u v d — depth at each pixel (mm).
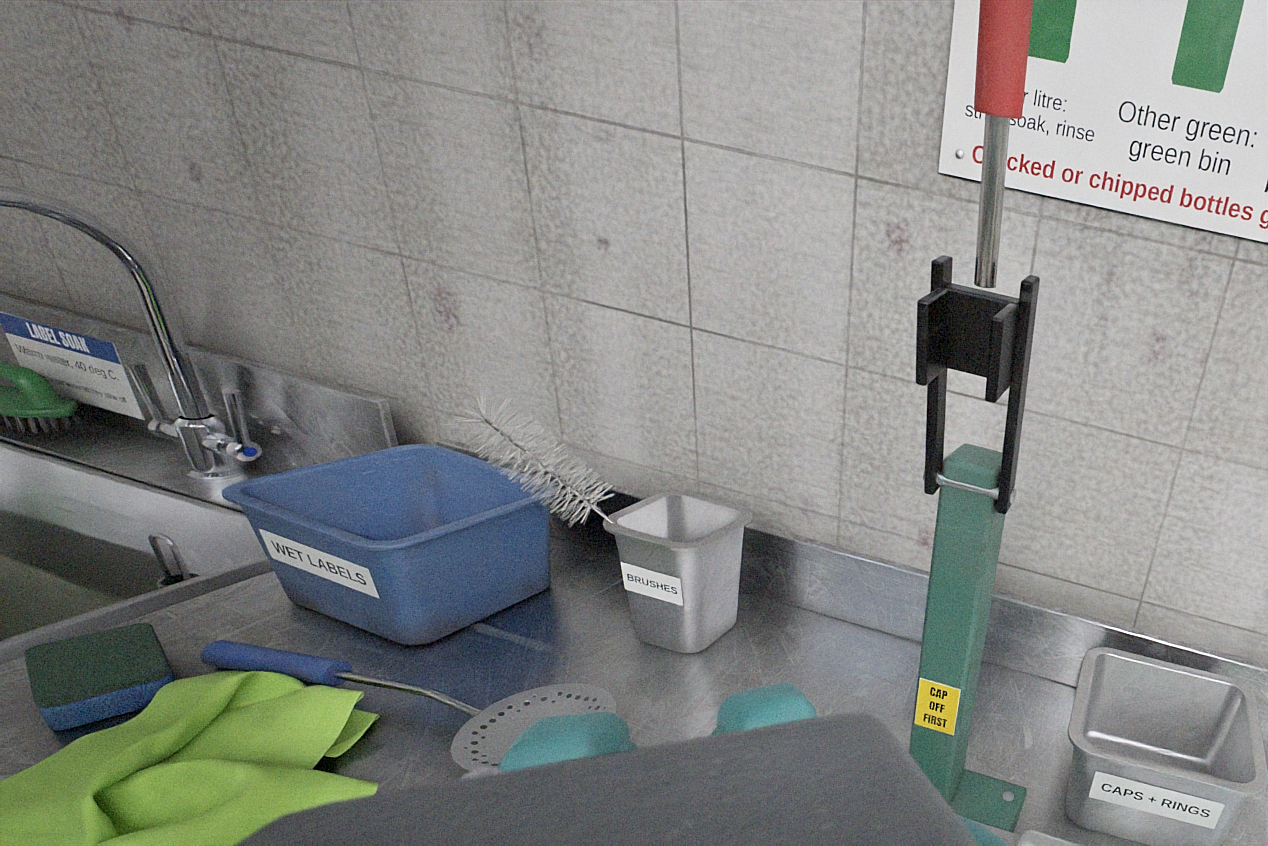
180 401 873
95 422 980
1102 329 708
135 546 914
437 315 860
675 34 678
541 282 813
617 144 731
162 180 862
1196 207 644
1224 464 738
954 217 693
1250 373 696
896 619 850
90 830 455
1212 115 613
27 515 934
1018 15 325
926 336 389
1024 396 445
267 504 645
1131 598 824
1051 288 702
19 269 966
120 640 590
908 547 858
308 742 555
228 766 495
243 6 753
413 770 568
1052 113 637
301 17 745
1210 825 615
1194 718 740
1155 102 617
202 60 787
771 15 654
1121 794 614
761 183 718
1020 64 338
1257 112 605
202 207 866
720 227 745
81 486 888
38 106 855
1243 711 694
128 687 559
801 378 796
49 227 926
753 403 821
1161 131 625
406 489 799
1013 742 733
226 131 817
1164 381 716
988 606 560
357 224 832
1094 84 621
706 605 741
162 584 808
